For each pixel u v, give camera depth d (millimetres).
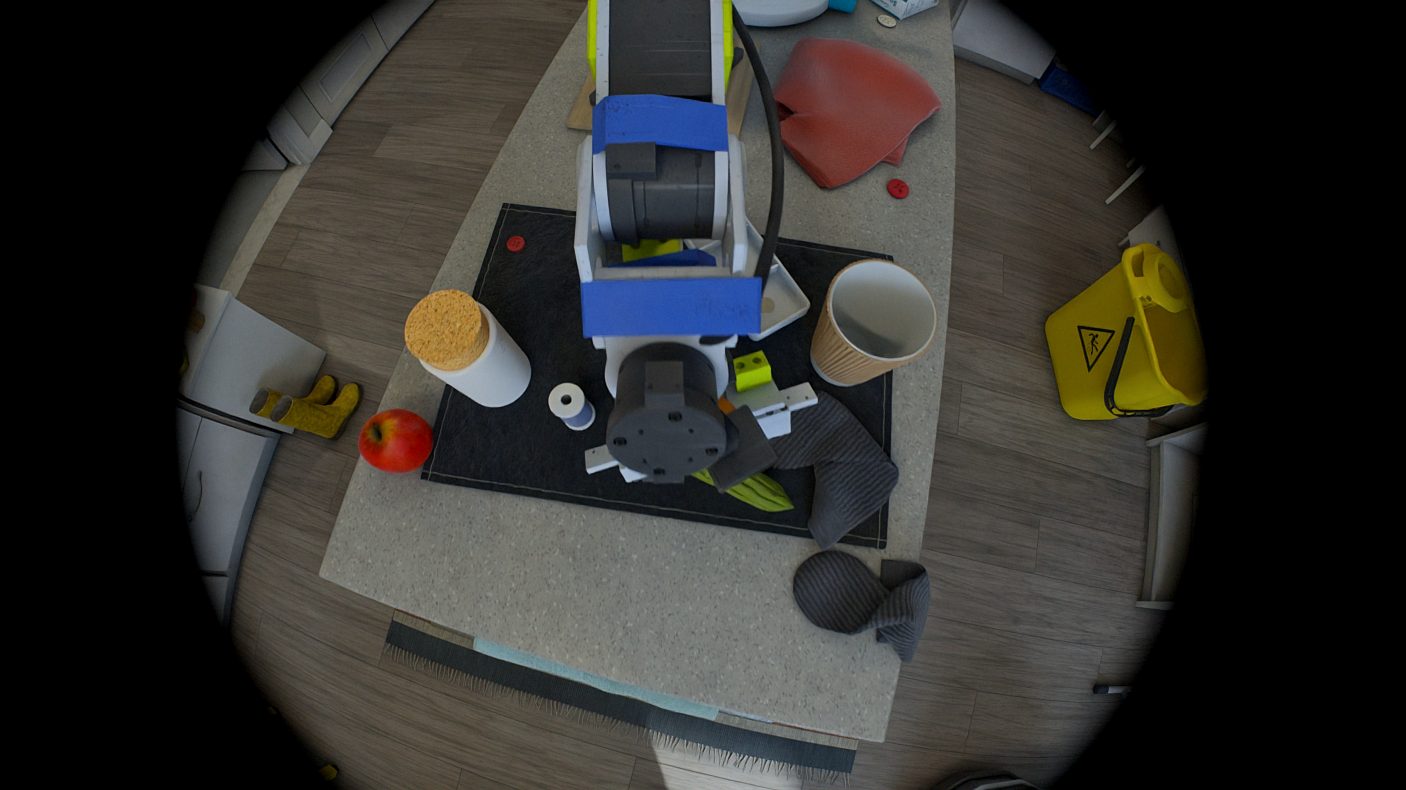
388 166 1657
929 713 1214
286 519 1304
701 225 223
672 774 1164
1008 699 1223
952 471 1398
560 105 587
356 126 1718
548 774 1153
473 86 1773
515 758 1161
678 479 256
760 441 283
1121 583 1312
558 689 1210
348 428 1386
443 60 1822
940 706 1219
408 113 1733
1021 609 1292
